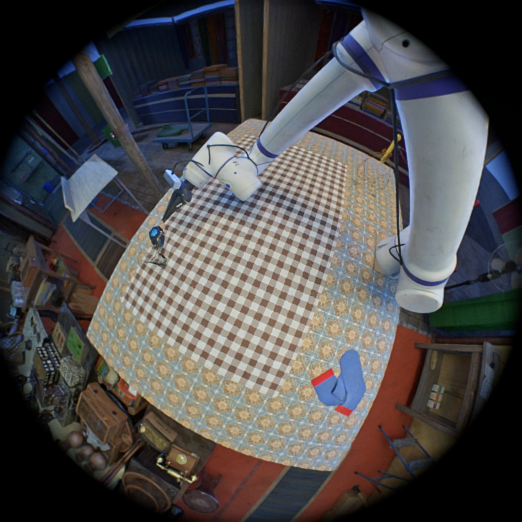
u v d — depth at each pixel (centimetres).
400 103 10.1
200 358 45.6
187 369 43.9
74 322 64.7
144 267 57.1
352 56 11.3
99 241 150.1
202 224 63.9
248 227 63.1
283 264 57.5
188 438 54.3
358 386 39.7
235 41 178.0
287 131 34.8
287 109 29.7
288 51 127.6
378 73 11.8
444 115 6.1
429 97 6.1
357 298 52.5
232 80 164.4
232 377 43.5
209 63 244.8
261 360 45.7
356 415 35.5
